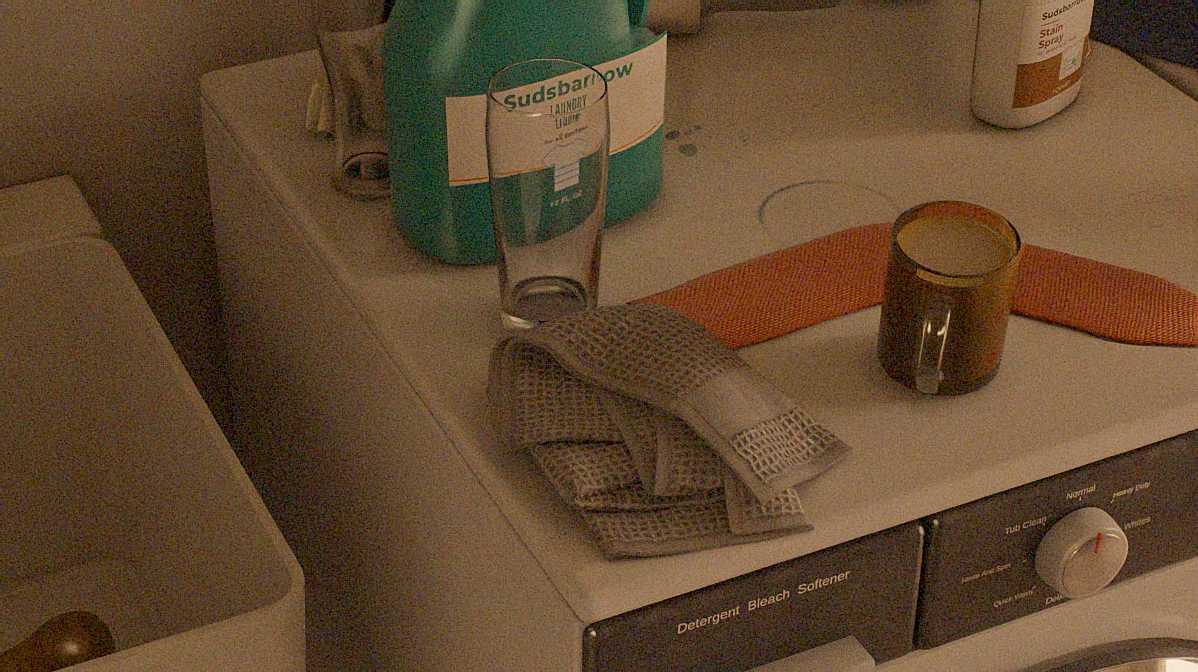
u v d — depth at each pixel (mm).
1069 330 1481
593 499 1308
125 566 1954
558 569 1290
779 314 1490
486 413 1408
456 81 1456
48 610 1910
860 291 1513
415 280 1533
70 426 1878
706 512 1317
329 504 1738
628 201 1578
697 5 1801
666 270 1542
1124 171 1650
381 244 1571
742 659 1343
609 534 1296
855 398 1419
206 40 1877
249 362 1867
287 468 1836
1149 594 1499
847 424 1397
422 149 1493
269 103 1740
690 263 1550
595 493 1312
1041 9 1639
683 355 1375
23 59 1814
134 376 1783
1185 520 1463
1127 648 1535
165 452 1737
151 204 1936
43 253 1790
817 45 1816
